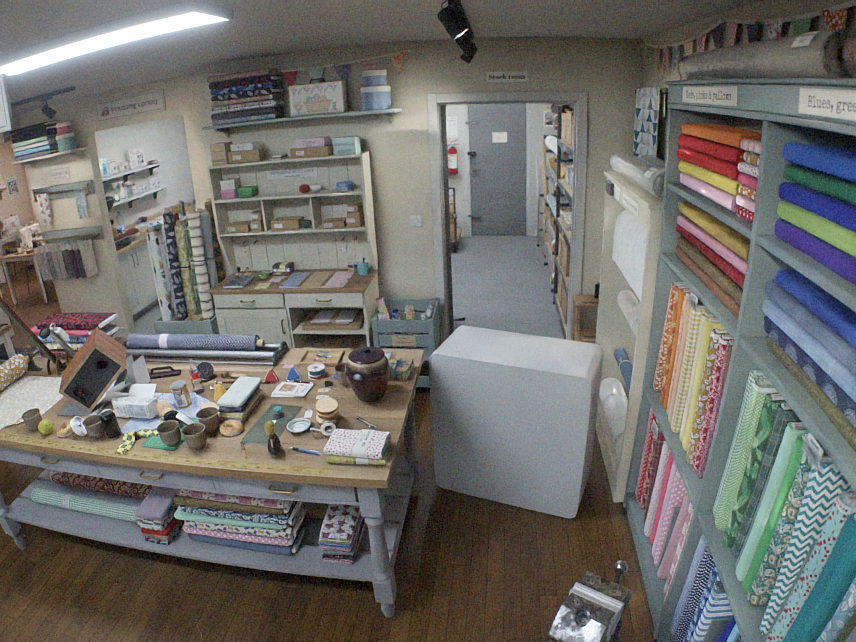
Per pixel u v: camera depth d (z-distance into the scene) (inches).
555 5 84.71
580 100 138.94
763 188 50.00
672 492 83.23
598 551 100.32
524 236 323.04
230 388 89.06
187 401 90.16
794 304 46.72
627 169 104.28
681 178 80.29
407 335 151.29
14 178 328.61
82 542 103.22
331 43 129.32
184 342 107.18
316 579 97.24
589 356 102.37
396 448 79.02
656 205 86.18
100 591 91.10
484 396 105.73
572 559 99.07
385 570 83.62
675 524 80.11
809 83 37.60
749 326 56.30
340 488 76.80
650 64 125.54
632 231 109.93
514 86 140.06
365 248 160.22
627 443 106.19
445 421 112.34
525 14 95.46
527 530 107.33
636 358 98.32
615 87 136.81
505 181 312.20
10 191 325.99
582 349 105.24
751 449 55.73
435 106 144.04
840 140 46.57
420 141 149.11
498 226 323.75
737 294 59.79
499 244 308.23
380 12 88.26
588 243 155.82
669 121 79.14
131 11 59.25
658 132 124.15
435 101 143.47
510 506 114.34
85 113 172.40
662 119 120.04
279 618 88.51
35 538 102.77
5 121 42.98
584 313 164.90
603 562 97.57
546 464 105.89
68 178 183.53
